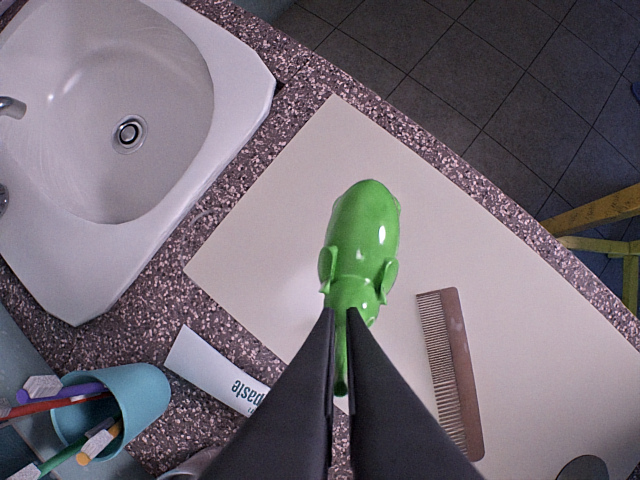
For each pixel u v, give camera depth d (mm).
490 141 1175
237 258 382
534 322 352
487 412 347
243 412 338
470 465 74
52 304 383
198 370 359
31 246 393
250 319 375
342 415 360
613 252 976
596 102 1158
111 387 276
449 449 79
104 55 552
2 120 442
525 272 358
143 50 542
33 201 398
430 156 379
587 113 1157
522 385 347
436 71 1213
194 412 371
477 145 1177
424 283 365
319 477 75
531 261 359
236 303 377
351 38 1249
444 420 346
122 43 542
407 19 1242
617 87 1157
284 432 87
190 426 369
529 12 1213
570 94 1169
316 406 98
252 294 377
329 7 1269
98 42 537
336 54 1246
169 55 523
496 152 1170
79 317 379
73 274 384
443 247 367
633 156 1128
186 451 367
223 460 78
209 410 370
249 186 390
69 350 388
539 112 1172
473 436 341
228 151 384
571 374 343
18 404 306
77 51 532
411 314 363
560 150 1153
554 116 1166
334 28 1258
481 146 1175
